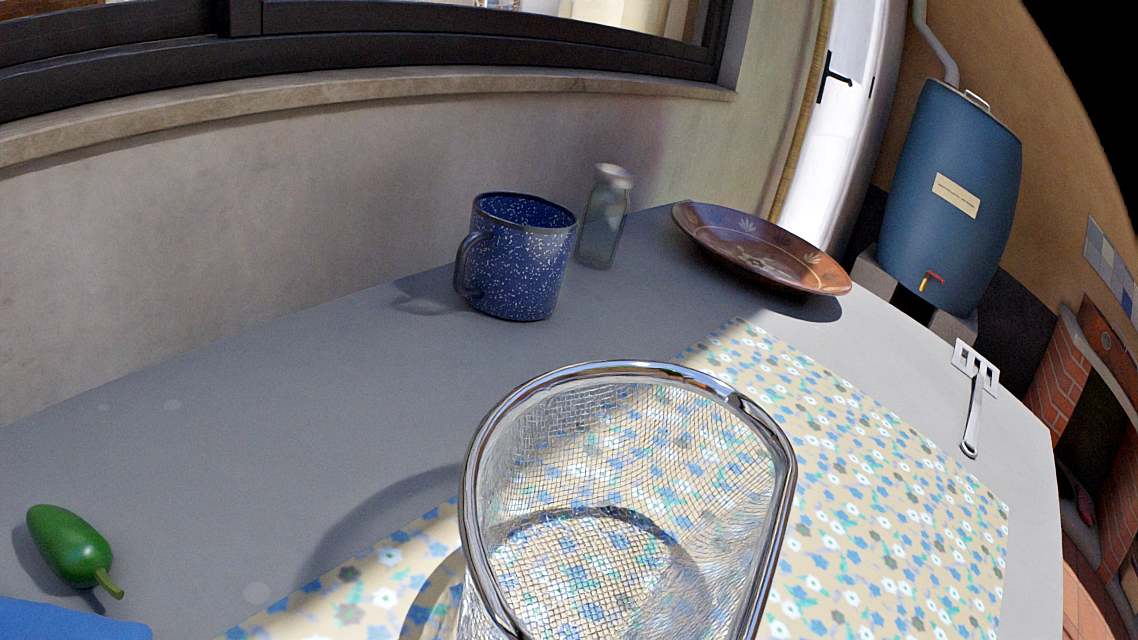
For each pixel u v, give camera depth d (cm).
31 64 35.0
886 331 53.6
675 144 77.5
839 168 152.7
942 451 38.3
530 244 42.3
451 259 62.9
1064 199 107.6
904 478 35.5
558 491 33.7
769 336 48.8
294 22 41.3
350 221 51.8
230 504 32.7
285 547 30.7
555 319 48.0
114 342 44.9
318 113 43.4
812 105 103.0
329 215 50.1
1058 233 120.7
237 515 32.2
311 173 46.5
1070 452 150.0
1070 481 146.4
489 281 45.7
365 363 42.3
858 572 29.4
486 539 31.2
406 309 47.9
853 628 26.7
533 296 45.3
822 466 36.1
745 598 18.8
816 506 33.3
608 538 31.3
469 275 47.3
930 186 145.1
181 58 37.8
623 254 59.3
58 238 37.5
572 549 30.8
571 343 45.4
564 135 61.8
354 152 47.6
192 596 28.5
